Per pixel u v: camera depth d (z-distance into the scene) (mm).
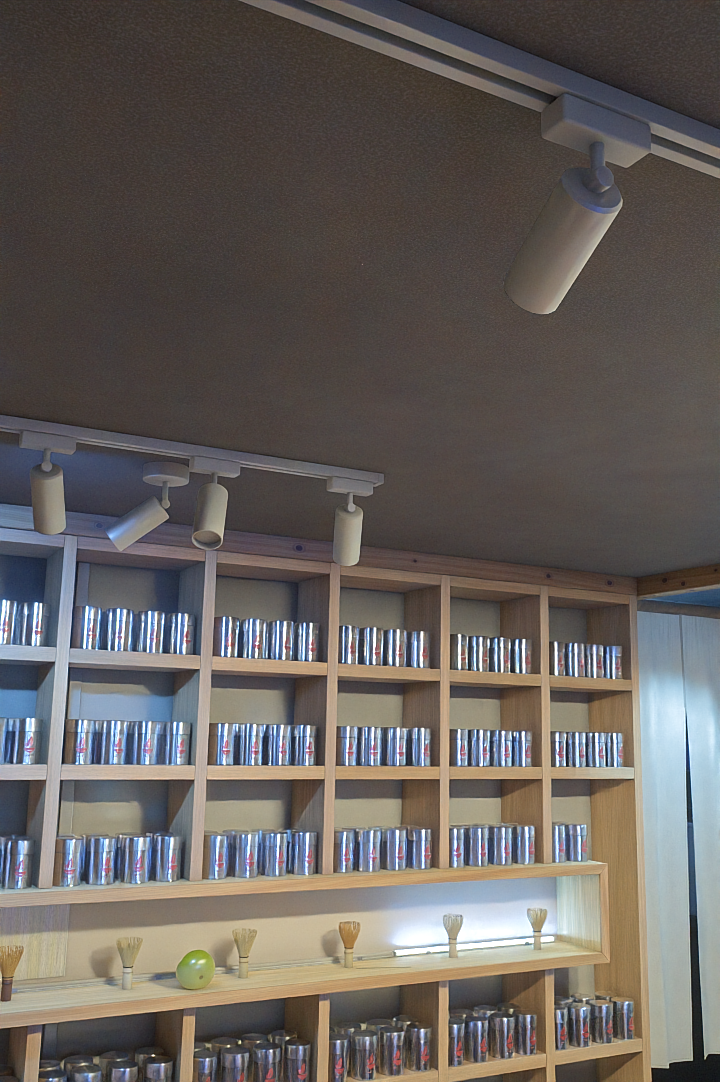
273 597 2881
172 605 2739
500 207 996
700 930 3318
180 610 2721
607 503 2233
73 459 1961
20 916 2382
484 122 858
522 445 1804
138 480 2115
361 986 2544
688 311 1227
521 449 1829
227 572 2761
